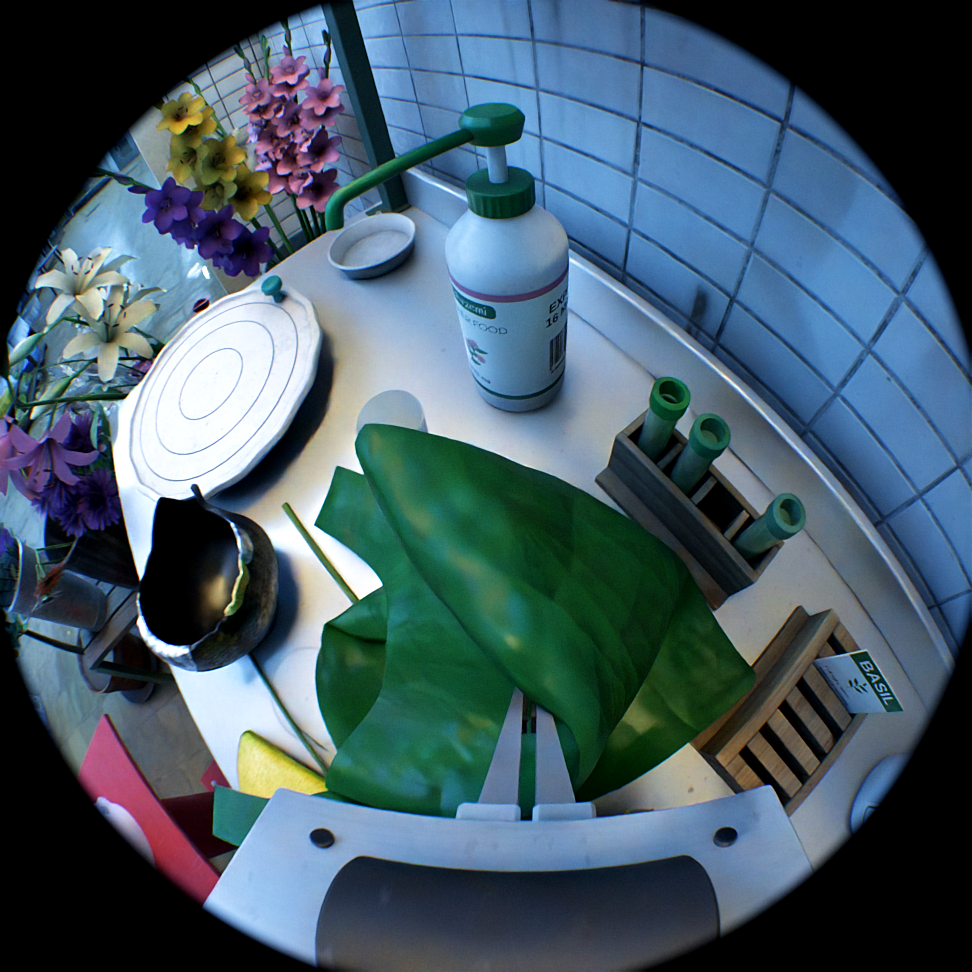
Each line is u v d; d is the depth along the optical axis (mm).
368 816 88
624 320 340
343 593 317
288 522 343
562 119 268
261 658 302
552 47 207
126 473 391
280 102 452
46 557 557
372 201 690
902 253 128
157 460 344
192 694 293
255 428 340
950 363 133
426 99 361
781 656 252
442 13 229
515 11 191
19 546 521
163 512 267
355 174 658
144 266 2228
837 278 183
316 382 395
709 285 285
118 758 428
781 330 252
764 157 168
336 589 318
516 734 147
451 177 454
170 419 361
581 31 178
